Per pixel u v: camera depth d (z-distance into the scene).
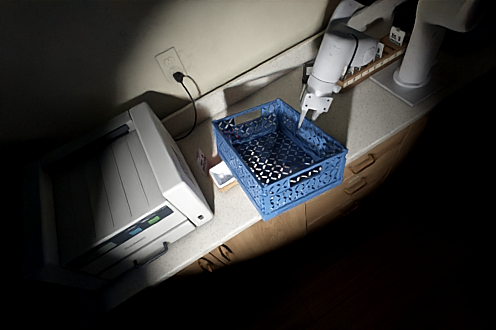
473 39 1.021
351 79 0.996
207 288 1.166
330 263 1.540
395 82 0.990
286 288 1.517
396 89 0.971
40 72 0.737
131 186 0.721
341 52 0.608
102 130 0.820
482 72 0.948
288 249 1.390
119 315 0.893
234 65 1.040
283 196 0.652
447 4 0.719
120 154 0.796
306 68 1.116
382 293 1.410
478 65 0.969
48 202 0.730
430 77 0.956
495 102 1.407
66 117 0.858
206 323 1.505
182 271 0.899
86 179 0.770
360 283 1.455
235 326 1.467
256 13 0.934
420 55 0.866
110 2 0.706
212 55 0.963
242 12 0.906
